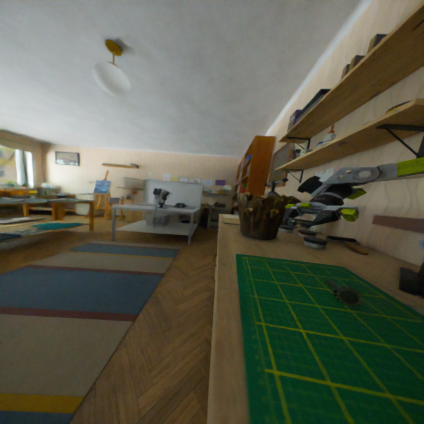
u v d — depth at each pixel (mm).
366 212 593
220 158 3668
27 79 1479
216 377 124
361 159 647
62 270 1255
